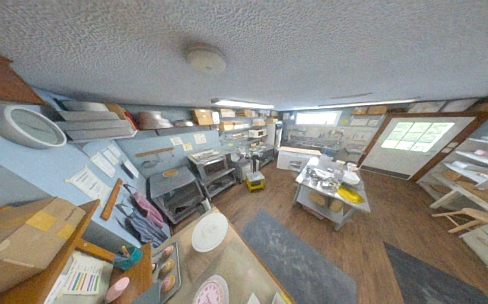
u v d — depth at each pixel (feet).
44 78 1.478
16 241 0.686
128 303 1.402
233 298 1.714
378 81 2.048
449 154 6.151
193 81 1.763
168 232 4.312
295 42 0.891
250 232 4.575
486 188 4.506
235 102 3.830
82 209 1.242
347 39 0.873
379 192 6.693
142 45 0.876
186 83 1.854
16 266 0.655
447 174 6.151
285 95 3.195
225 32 0.766
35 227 0.789
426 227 4.590
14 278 0.664
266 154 12.514
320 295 2.929
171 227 4.857
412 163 7.402
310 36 0.828
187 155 5.875
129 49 0.921
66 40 0.800
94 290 1.370
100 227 1.681
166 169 5.701
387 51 1.058
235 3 0.573
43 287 0.663
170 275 1.979
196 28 0.725
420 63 1.339
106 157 2.873
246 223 4.977
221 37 0.813
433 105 5.665
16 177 1.093
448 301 2.782
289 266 3.511
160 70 1.333
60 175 1.493
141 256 1.877
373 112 7.212
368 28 0.766
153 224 3.036
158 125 4.025
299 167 9.761
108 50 0.927
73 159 1.838
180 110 5.330
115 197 2.285
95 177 2.096
